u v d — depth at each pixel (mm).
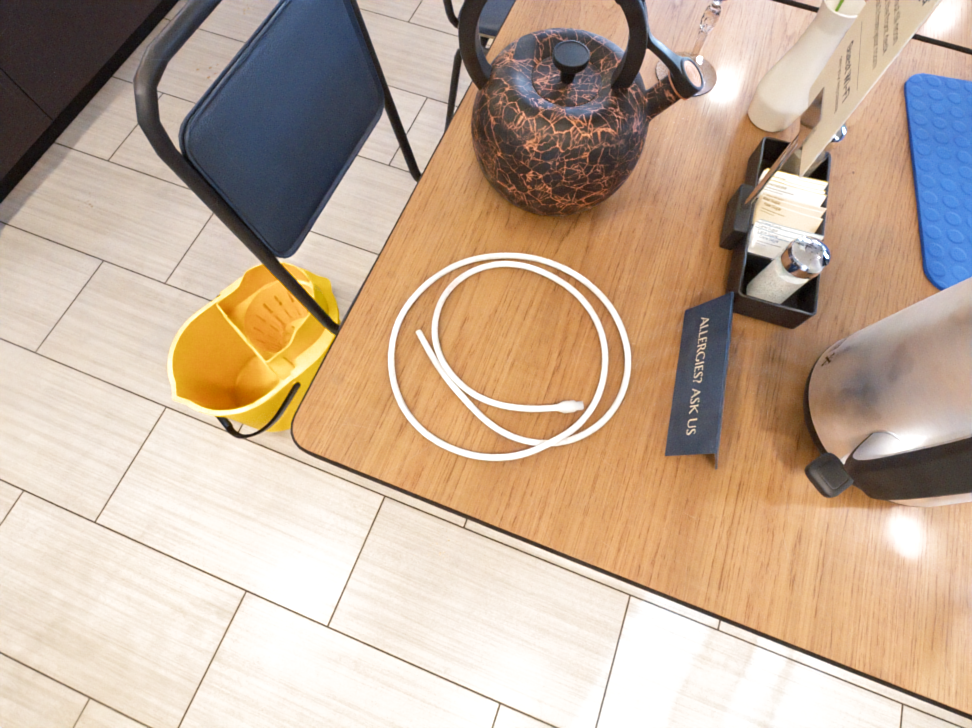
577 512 430
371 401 462
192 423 1207
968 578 416
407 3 1730
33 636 1043
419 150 1507
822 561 419
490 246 522
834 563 419
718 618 405
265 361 953
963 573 418
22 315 1298
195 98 1565
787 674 1042
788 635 400
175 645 1043
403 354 478
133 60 1618
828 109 371
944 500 378
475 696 1020
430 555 1112
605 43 456
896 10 307
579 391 468
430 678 1030
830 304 504
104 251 1369
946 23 653
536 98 435
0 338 1275
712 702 1022
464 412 459
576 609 1079
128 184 1448
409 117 1551
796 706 1022
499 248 521
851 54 357
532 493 435
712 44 631
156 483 1156
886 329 379
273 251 657
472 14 397
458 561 1109
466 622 1067
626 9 374
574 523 427
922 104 596
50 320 1295
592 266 515
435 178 551
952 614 407
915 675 391
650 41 399
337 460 443
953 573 418
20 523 1121
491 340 485
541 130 426
